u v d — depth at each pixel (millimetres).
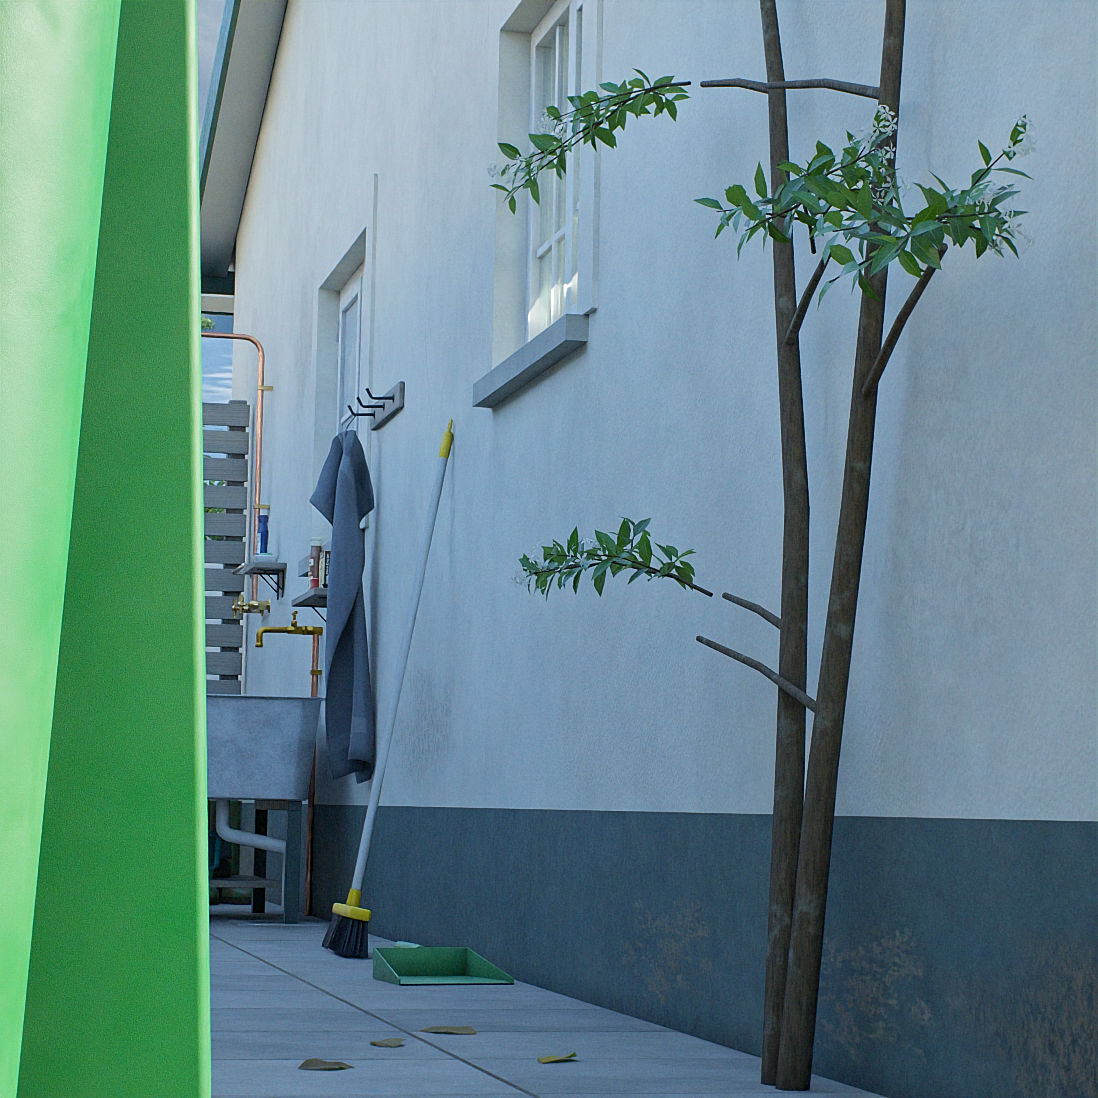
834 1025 3514
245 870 10134
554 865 5127
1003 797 3011
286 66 9977
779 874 3483
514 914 5458
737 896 3959
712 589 4182
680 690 4338
